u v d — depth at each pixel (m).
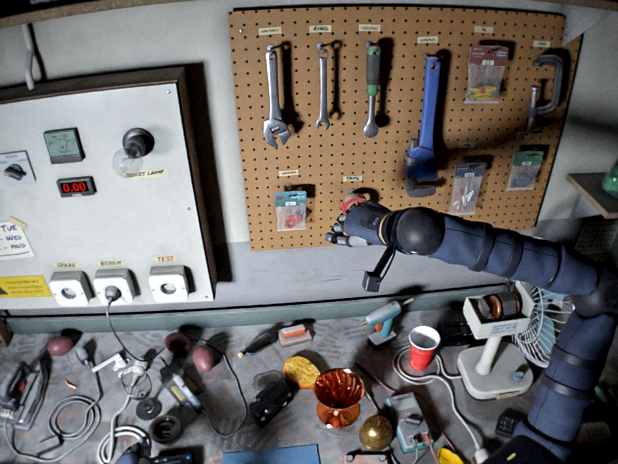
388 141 1.048
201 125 1.012
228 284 1.286
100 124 0.874
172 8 0.862
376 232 0.750
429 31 0.907
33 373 1.116
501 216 1.201
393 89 0.976
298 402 1.117
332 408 0.996
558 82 0.930
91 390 1.139
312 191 1.108
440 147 1.067
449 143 1.062
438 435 1.020
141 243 1.047
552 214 1.245
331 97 0.977
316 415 1.084
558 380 0.631
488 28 0.908
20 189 0.936
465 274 1.346
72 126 0.869
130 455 0.814
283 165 1.061
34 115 0.846
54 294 1.063
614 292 0.600
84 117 0.862
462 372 1.143
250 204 1.114
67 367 1.200
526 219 1.215
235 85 0.943
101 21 0.859
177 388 1.139
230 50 0.901
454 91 0.988
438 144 1.062
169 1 0.660
